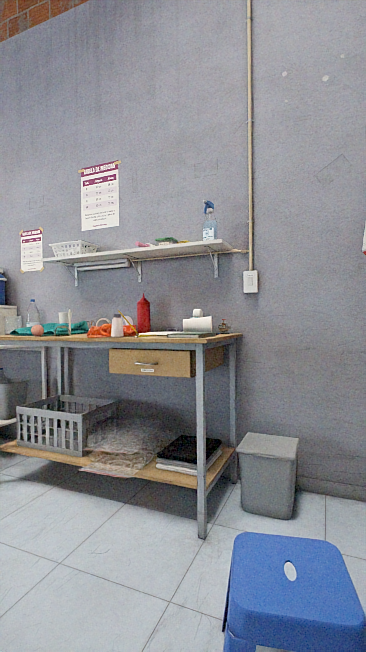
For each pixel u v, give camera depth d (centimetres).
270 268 182.5
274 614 68.5
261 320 184.9
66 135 235.3
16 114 253.4
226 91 190.2
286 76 177.4
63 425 178.4
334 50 168.3
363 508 160.4
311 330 174.9
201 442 138.2
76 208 233.0
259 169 183.8
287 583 76.5
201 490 138.6
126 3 214.5
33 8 244.9
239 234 188.8
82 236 231.5
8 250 259.3
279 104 179.1
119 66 217.4
